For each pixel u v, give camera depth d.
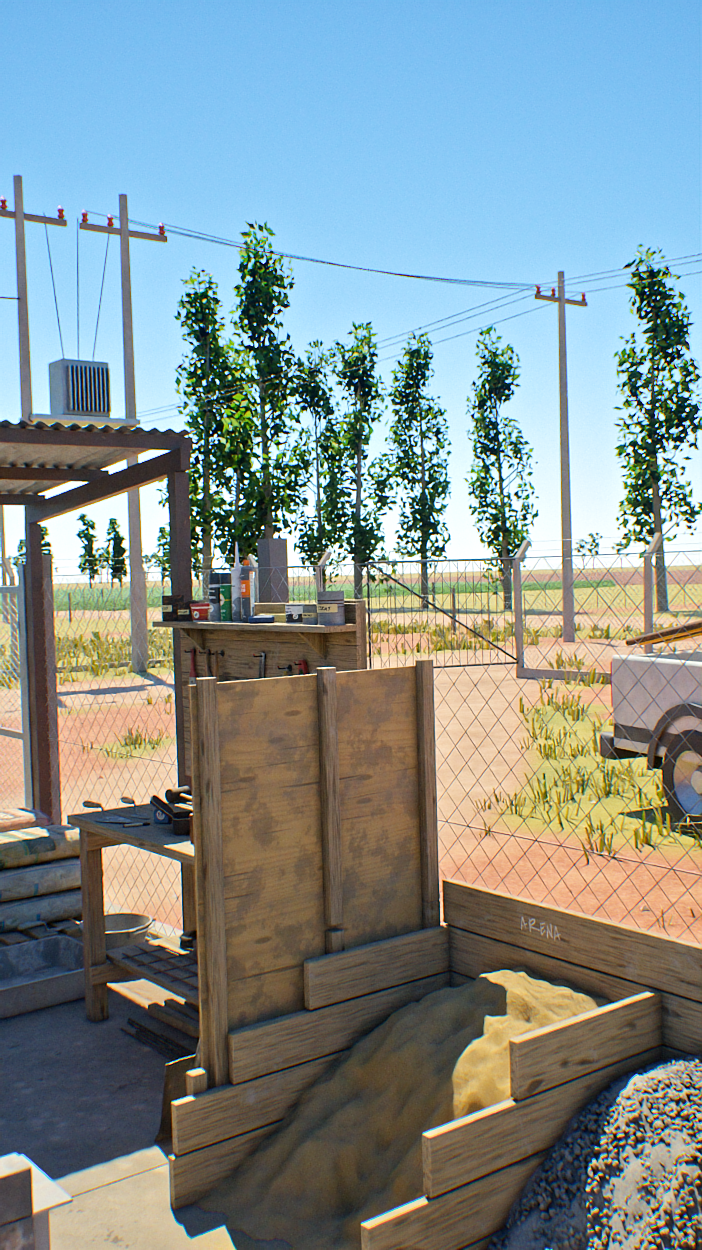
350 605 4.477
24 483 6.606
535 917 3.885
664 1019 3.503
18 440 5.131
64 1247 3.401
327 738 3.929
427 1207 2.984
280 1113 3.802
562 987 3.736
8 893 5.938
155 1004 5.207
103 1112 4.257
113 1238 3.440
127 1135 4.076
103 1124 4.163
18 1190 1.474
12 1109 4.303
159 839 4.627
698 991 3.404
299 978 3.926
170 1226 3.495
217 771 3.684
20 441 5.136
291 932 3.905
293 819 3.903
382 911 4.128
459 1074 3.518
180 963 5.038
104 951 5.149
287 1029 3.813
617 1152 3.100
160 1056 4.743
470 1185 3.069
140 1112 4.249
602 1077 3.361
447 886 4.209
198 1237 3.432
